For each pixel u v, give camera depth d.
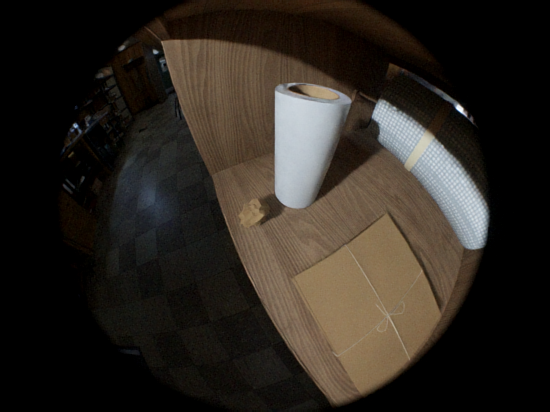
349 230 0.310
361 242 0.270
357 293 0.212
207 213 0.843
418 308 0.158
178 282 0.601
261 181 0.393
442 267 0.210
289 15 0.134
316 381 0.121
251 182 0.392
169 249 0.703
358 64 0.285
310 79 0.298
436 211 0.323
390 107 0.241
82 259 0.504
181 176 1.028
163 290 0.562
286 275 0.261
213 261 0.683
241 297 0.586
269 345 0.448
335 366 0.139
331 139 0.185
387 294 0.199
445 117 0.127
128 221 0.790
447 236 0.261
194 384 0.250
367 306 0.193
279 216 0.334
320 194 0.368
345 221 0.323
